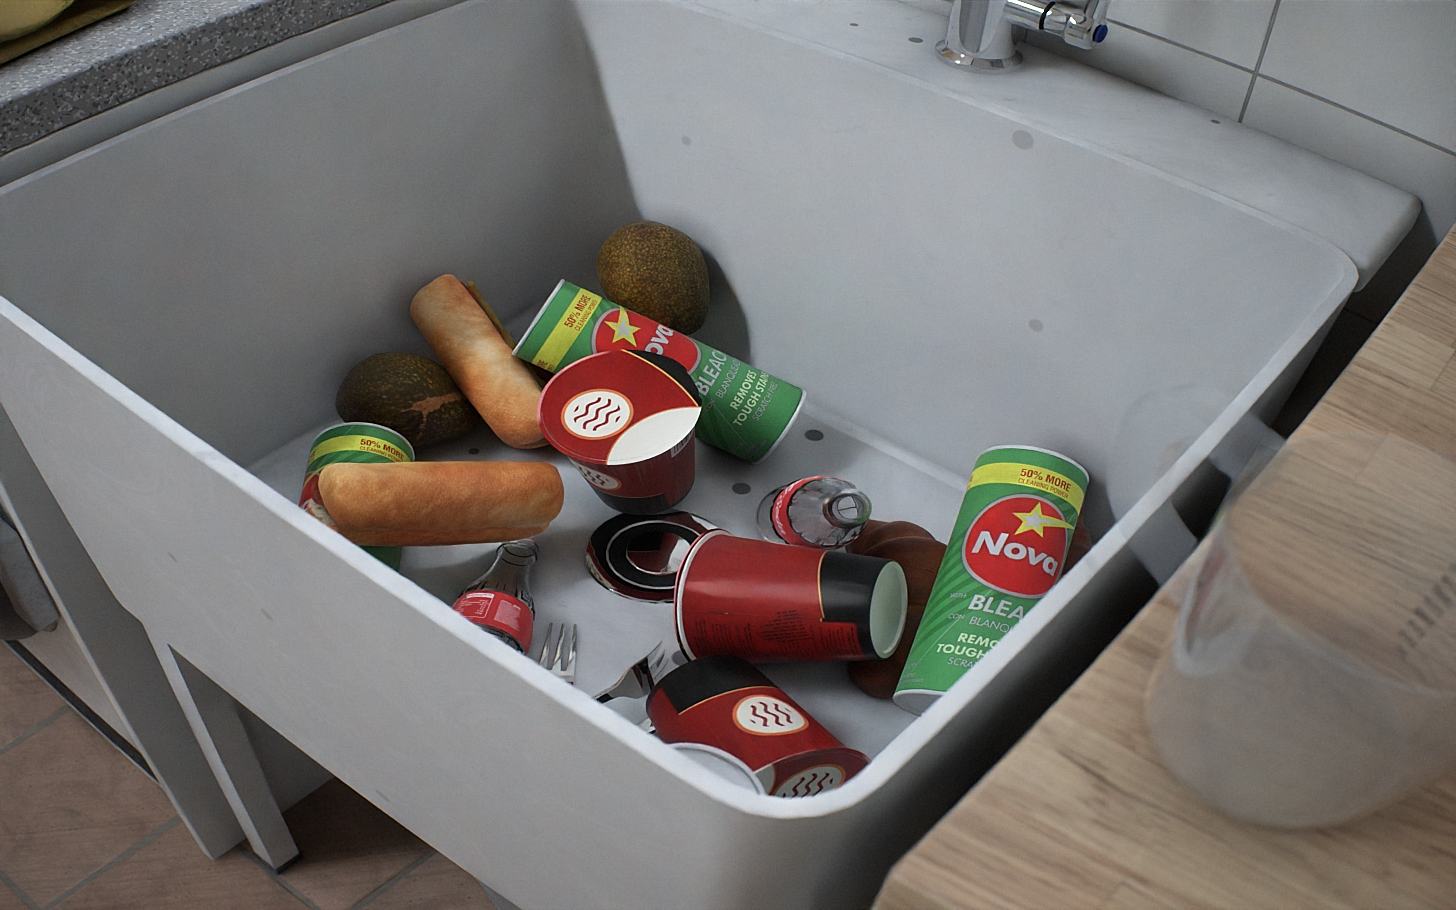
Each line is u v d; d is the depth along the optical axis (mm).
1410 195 745
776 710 721
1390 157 743
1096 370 840
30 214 698
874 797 440
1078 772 380
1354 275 672
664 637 851
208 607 696
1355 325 832
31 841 1258
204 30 737
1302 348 623
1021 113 779
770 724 709
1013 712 610
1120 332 812
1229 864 355
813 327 971
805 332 979
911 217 862
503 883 704
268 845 1211
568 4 920
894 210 867
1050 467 791
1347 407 512
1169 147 761
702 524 924
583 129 994
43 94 678
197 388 867
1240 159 758
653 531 915
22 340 601
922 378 935
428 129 900
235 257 834
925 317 903
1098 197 768
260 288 864
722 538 807
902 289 901
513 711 489
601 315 912
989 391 904
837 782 715
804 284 953
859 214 887
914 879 352
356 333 956
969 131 797
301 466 949
